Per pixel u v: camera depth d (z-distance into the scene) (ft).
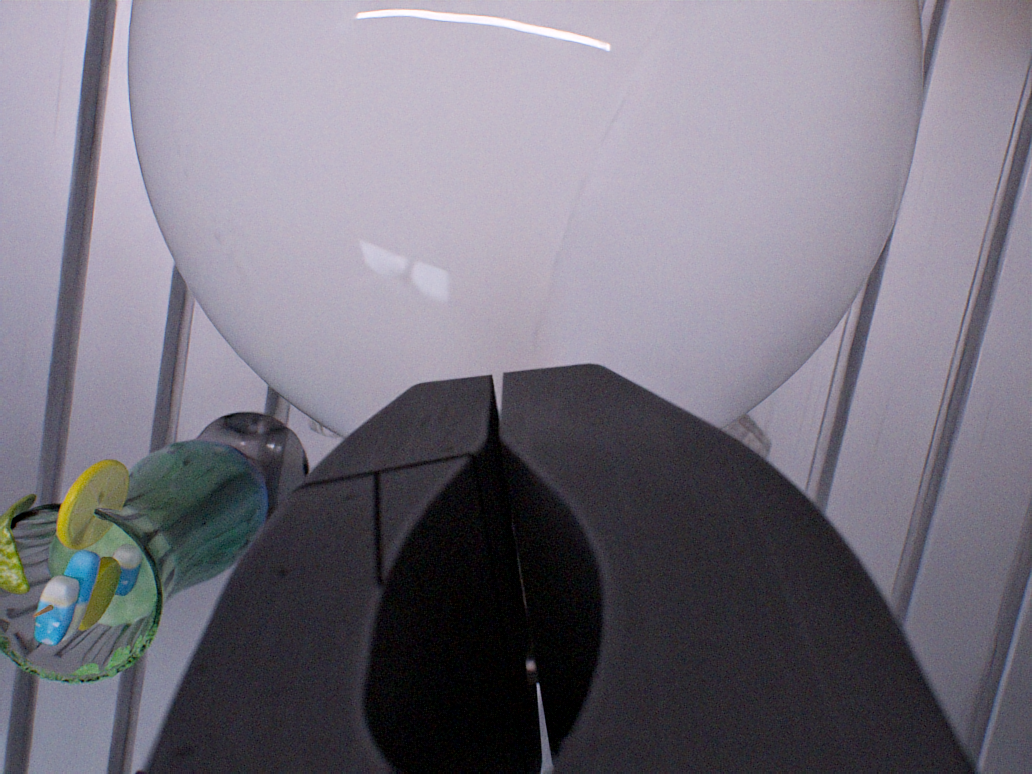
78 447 1.228
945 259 1.161
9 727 1.289
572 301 0.458
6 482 1.238
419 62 0.413
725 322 0.493
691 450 0.316
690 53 0.418
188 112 0.481
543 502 0.320
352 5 0.417
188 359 1.207
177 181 0.512
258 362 0.579
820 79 0.453
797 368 0.609
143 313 1.200
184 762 0.218
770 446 1.181
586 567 0.290
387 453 0.346
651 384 0.510
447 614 0.329
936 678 1.240
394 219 0.441
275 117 0.444
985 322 1.173
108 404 1.218
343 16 0.419
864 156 0.493
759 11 0.428
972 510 1.206
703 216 0.448
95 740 1.287
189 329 1.204
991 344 1.174
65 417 1.263
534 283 0.450
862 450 1.198
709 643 0.230
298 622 0.254
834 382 1.226
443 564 0.321
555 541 0.322
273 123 0.446
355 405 0.546
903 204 1.153
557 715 0.419
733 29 0.423
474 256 0.444
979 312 1.190
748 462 0.302
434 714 0.318
